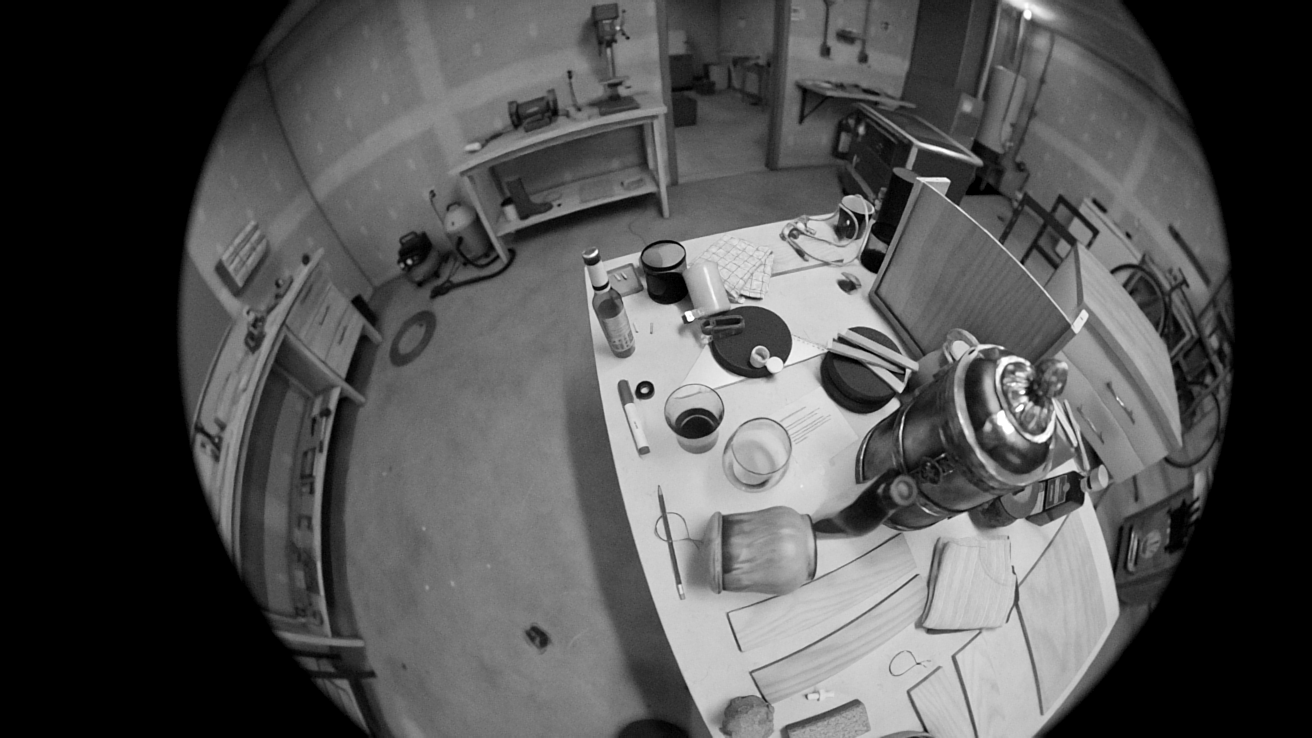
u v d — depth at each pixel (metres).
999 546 0.290
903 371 0.465
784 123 2.445
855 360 0.495
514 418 1.313
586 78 1.692
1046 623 0.152
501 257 1.990
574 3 1.227
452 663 0.514
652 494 0.424
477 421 1.291
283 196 0.725
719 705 0.217
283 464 0.584
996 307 0.354
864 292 0.667
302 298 0.815
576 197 2.094
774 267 0.700
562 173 2.188
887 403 0.479
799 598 0.311
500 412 1.329
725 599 0.326
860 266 0.722
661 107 1.578
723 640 0.286
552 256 2.058
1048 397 0.186
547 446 1.236
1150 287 1.045
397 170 1.486
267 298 0.670
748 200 2.424
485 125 1.635
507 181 1.693
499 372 1.472
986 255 0.351
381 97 1.022
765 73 3.787
